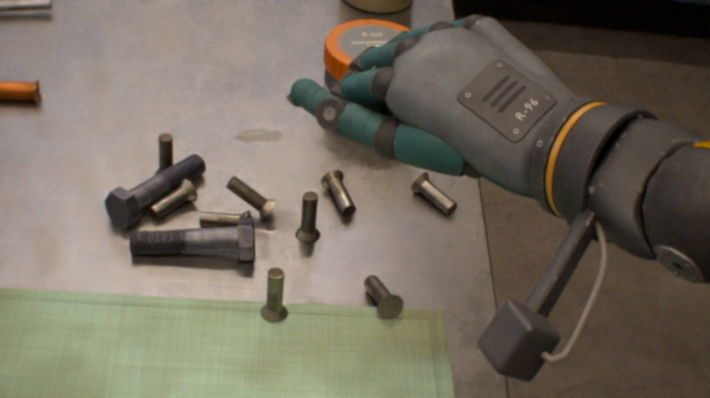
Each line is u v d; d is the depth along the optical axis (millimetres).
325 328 684
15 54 903
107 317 675
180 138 829
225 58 920
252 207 774
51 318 670
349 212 772
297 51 937
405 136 571
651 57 2715
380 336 682
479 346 482
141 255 727
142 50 921
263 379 648
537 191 533
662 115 2513
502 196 2230
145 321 676
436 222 777
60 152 805
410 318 696
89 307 681
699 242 464
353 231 763
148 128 836
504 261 2079
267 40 947
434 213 784
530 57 575
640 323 1975
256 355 662
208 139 831
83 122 836
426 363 668
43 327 664
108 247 730
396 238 760
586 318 474
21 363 640
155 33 943
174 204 757
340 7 1001
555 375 1862
